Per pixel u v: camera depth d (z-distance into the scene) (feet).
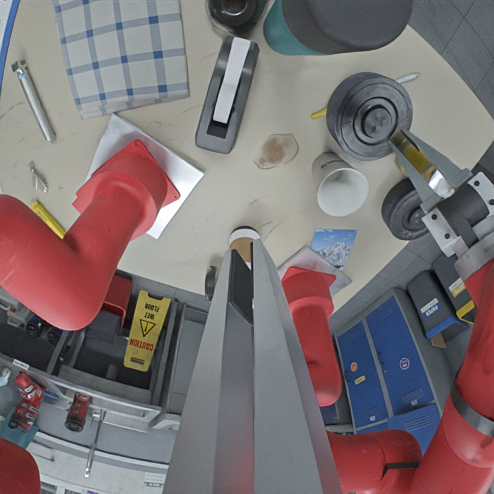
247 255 1.431
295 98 1.087
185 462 0.185
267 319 0.269
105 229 0.901
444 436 0.478
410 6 0.263
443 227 0.660
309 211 1.530
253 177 1.387
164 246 1.750
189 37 0.903
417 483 0.479
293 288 1.757
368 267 1.863
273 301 0.283
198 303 6.338
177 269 1.908
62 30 0.790
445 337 4.946
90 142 1.226
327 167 1.108
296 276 1.815
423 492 0.436
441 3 1.907
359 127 1.028
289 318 0.313
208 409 0.220
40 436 3.788
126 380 5.834
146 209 1.197
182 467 0.182
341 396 6.163
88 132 1.186
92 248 0.822
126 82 1.005
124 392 4.215
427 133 1.131
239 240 1.509
